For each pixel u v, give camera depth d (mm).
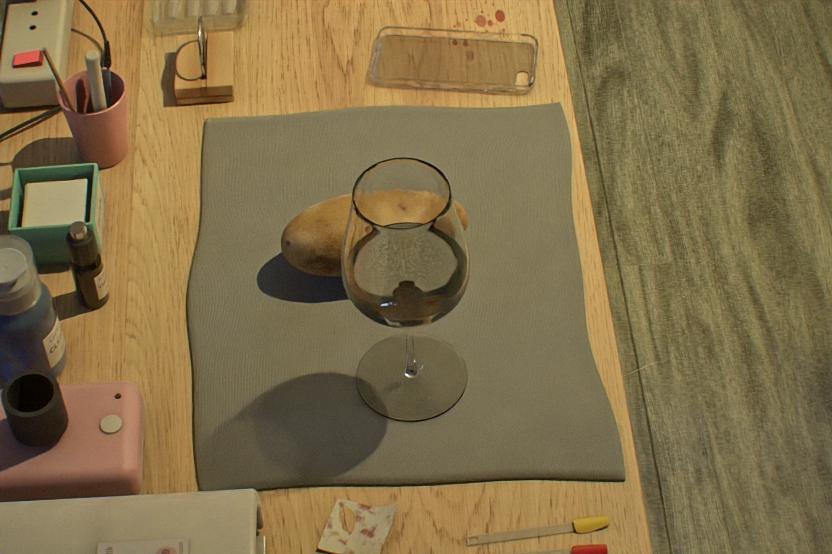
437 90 1513
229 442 1273
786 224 2011
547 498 1240
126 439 1230
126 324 1351
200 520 1121
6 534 1114
